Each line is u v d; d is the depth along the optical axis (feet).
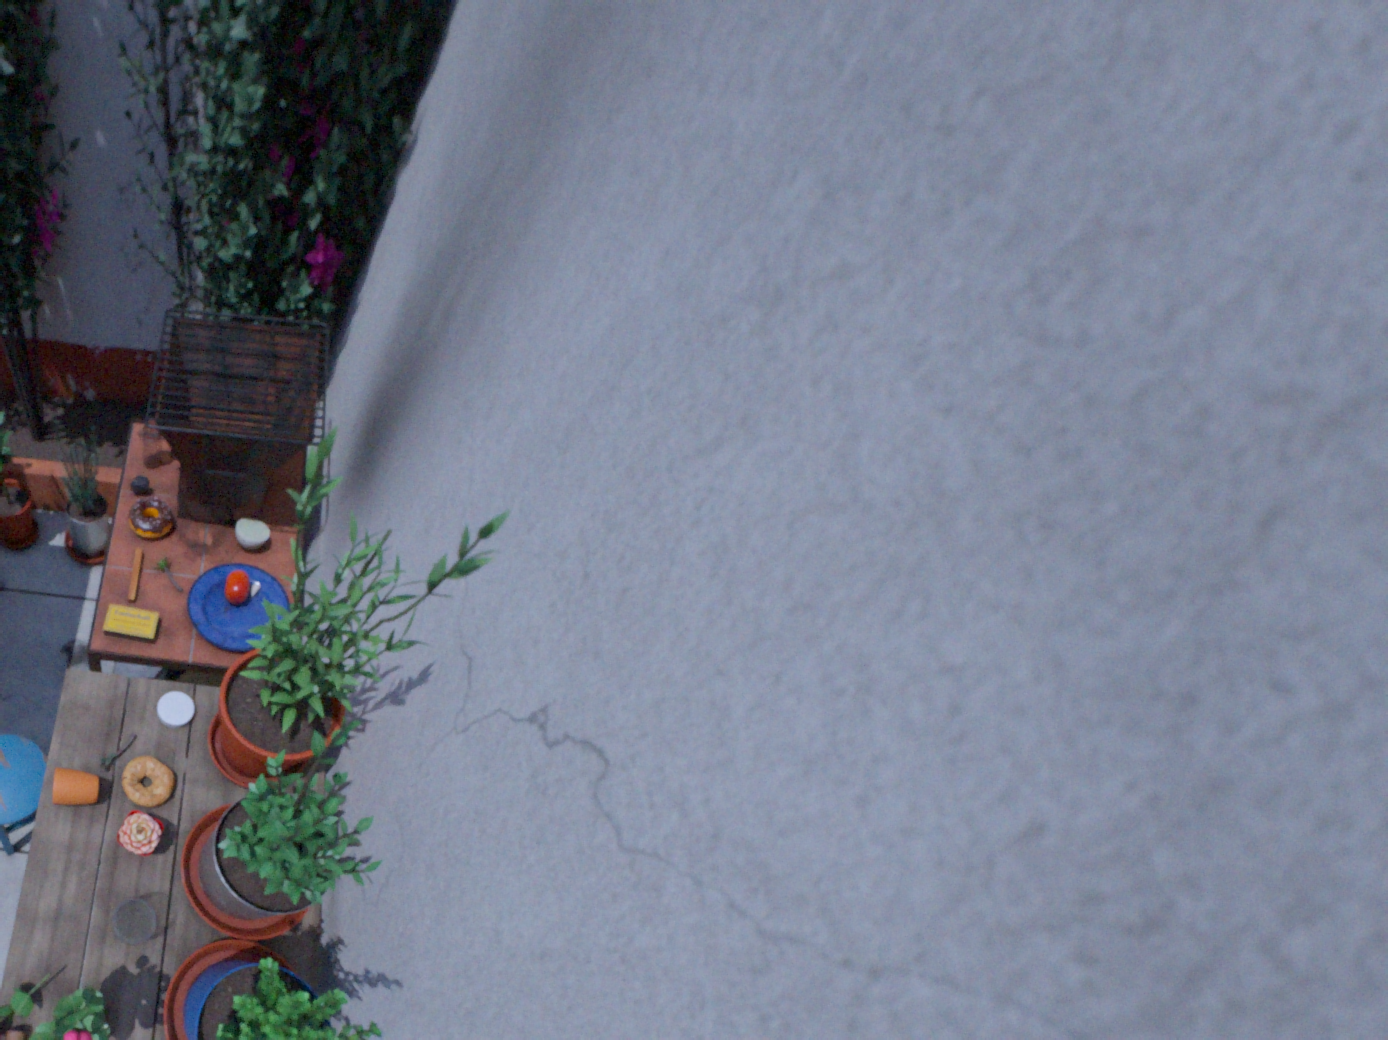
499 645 1.449
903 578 0.649
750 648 0.812
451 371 1.967
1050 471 0.547
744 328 0.887
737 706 0.819
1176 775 0.457
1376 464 0.396
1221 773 0.438
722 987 0.788
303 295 3.508
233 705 2.229
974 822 0.567
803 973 0.695
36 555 6.137
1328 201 0.426
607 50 1.329
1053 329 0.558
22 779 4.227
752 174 0.909
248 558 3.622
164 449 3.936
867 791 0.656
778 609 0.781
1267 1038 0.407
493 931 1.317
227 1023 1.818
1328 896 0.392
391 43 2.559
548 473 1.340
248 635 3.413
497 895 1.320
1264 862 0.417
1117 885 0.478
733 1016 0.769
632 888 0.956
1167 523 0.477
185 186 4.439
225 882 1.968
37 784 4.214
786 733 0.750
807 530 0.757
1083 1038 0.485
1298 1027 0.397
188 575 3.589
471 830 1.464
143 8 3.624
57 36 3.788
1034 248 0.578
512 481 1.490
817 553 0.741
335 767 2.688
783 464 0.800
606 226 1.249
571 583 1.208
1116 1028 0.470
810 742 0.720
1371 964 0.376
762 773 0.773
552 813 1.173
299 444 2.847
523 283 1.567
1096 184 0.542
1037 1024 0.511
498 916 1.306
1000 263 0.602
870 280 0.722
